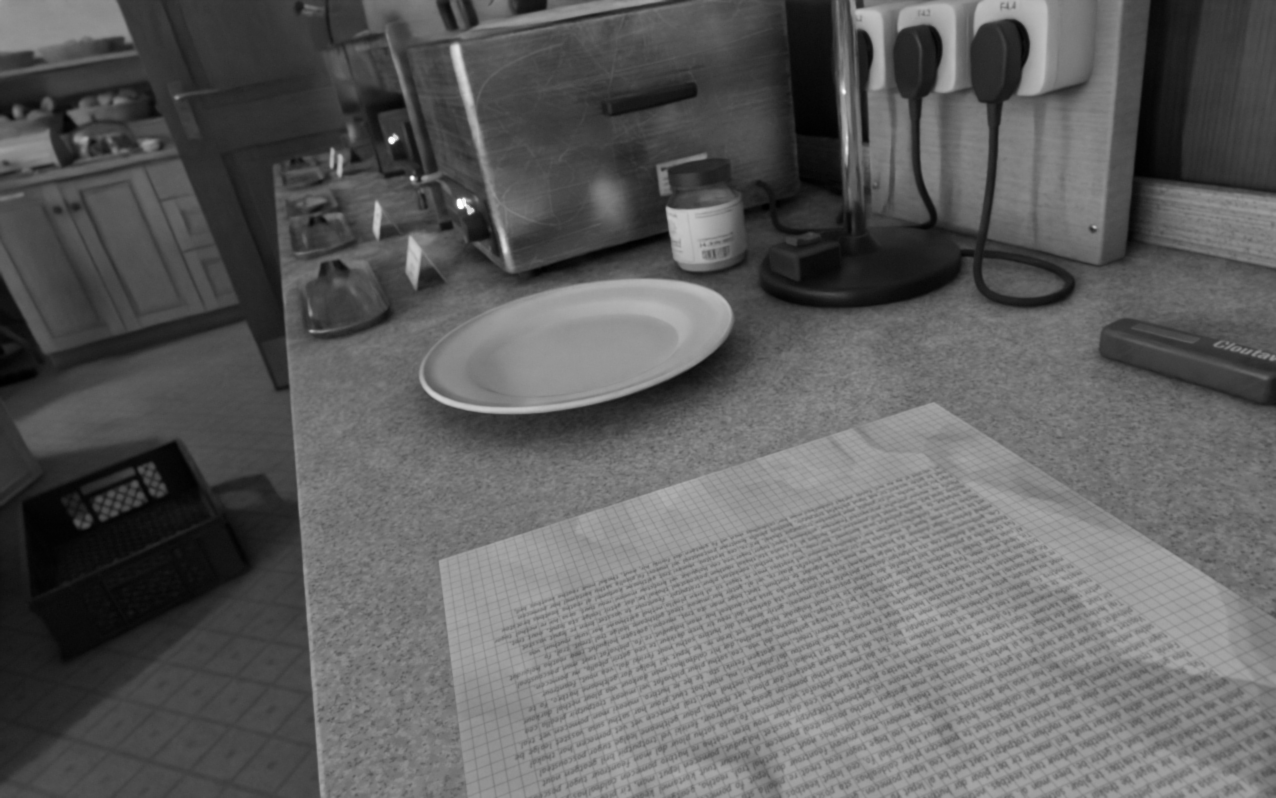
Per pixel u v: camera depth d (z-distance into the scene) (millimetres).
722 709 298
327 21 1581
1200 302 539
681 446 476
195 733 1485
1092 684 282
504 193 775
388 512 461
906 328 576
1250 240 575
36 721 1582
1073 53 561
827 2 961
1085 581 327
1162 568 326
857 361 541
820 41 996
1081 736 265
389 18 1006
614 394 499
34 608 1679
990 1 578
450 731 309
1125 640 297
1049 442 420
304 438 570
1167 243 633
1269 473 370
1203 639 292
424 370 587
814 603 340
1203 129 614
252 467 2443
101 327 3606
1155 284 576
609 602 361
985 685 289
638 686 314
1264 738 254
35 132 3463
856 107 630
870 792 259
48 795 1407
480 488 469
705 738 287
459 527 436
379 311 795
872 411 478
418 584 396
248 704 1532
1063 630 306
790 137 887
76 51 3559
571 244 821
